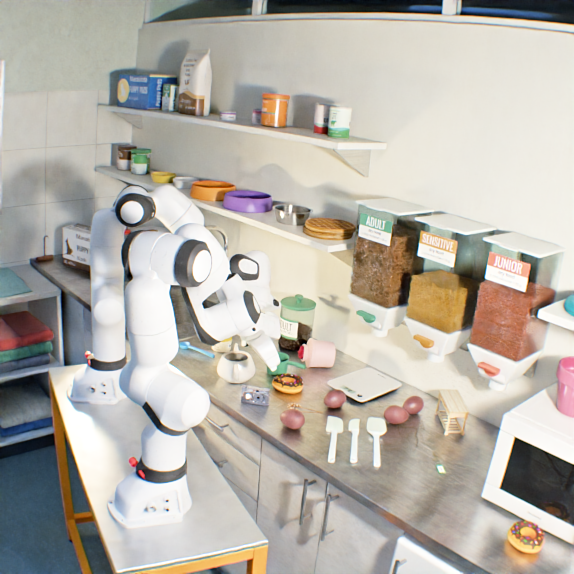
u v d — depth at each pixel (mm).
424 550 1493
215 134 2899
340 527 1758
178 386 1448
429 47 1970
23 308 3340
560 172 1708
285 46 2469
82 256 3130
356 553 1723
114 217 1946
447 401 1959
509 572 1323
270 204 2562
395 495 1617
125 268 1413
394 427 1961
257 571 1532
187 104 2736
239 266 2060
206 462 1819
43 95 3067
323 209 2455
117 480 1682
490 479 1570
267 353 1831
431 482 1681
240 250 2882
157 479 1523
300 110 2464
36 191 3206
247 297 1750
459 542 1433
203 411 1451
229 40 2727
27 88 2994
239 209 2505
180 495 1549
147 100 2947
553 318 1525
